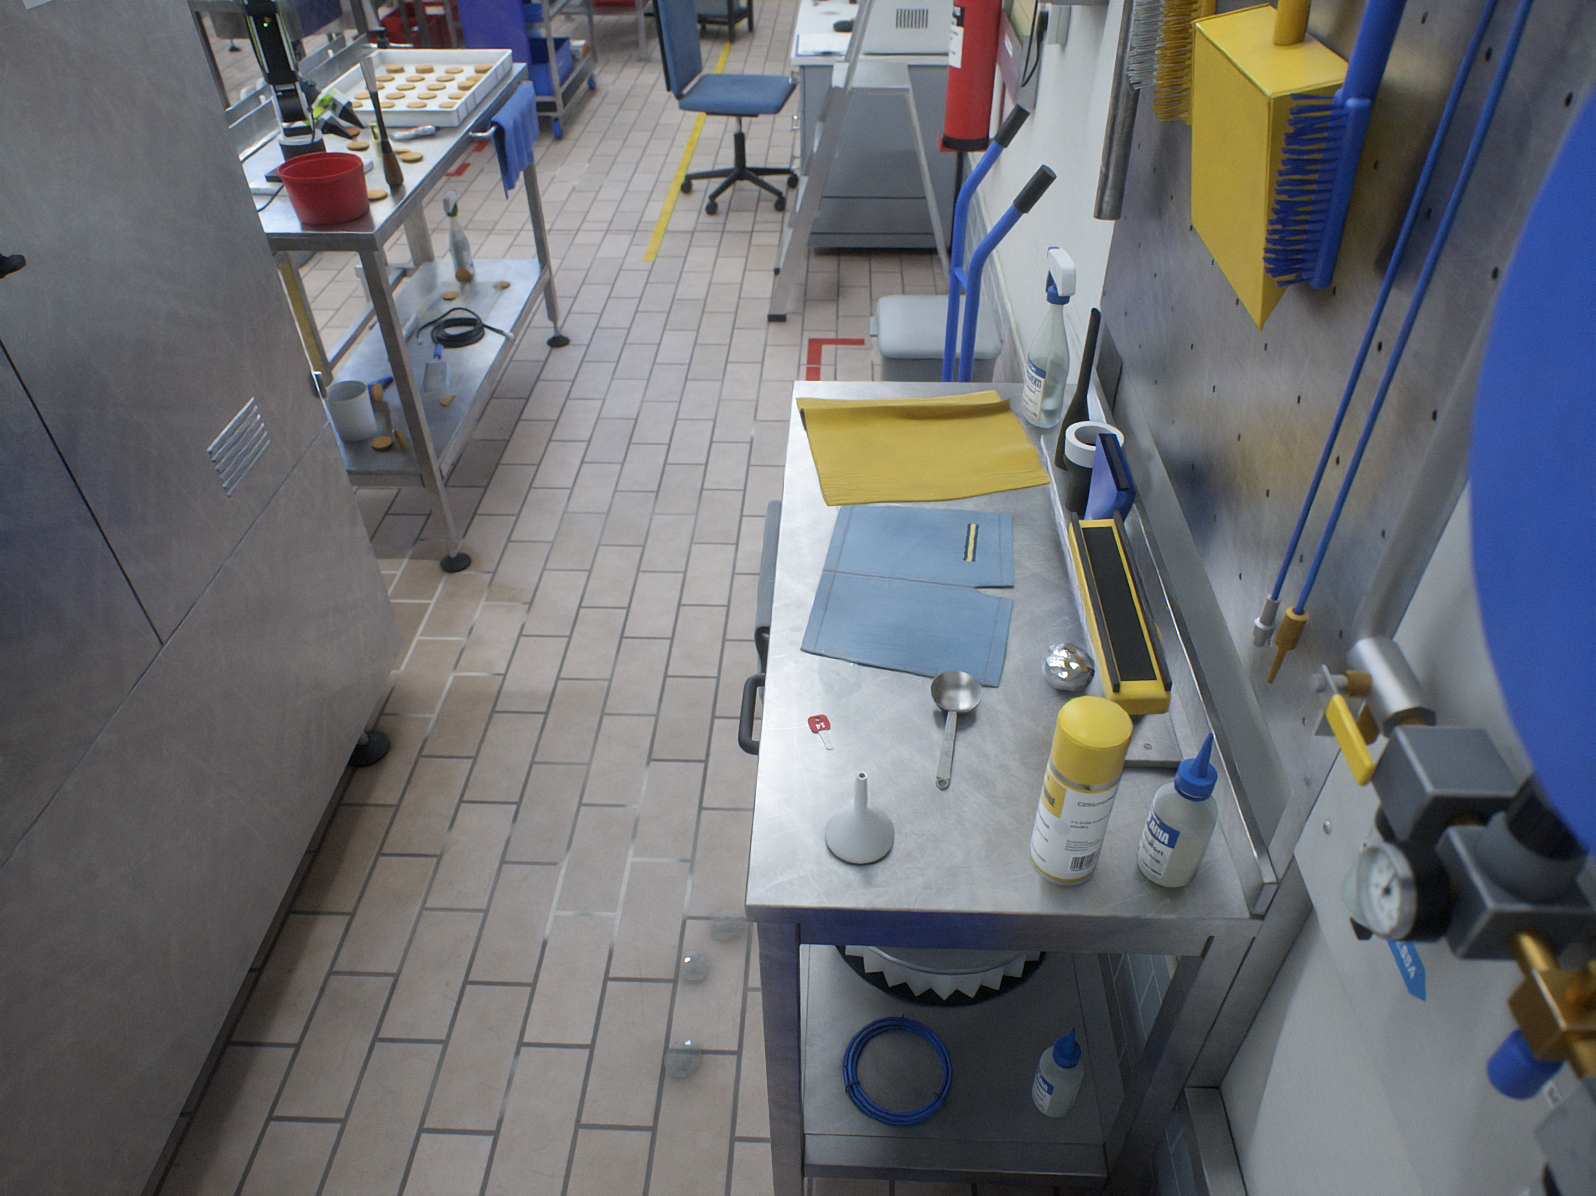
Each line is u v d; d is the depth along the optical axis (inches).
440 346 119.97
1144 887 40.52
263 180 94.94
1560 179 13.72
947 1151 55.65
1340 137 30.22
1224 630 48.79
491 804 86.98
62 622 51.72
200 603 62.86
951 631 51.51
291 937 77.77
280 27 89.77
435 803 87.11
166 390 59.33
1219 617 49.47
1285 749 37.69
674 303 158.85
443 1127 67.30
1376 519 31.58
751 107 174.44
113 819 55.64
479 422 133.13
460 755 91.06
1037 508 59.47
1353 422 33.12
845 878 40.95
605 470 124.56
